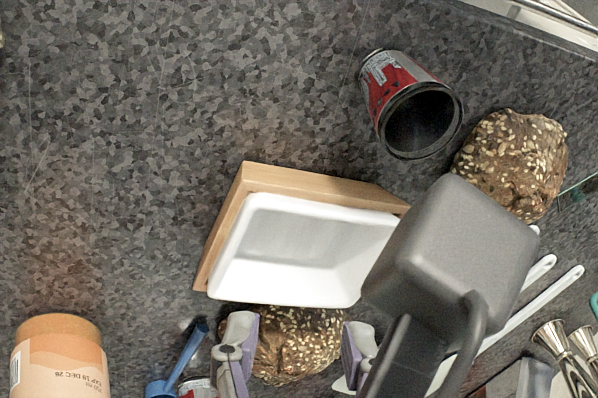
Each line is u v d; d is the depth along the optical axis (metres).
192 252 0.416
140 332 0.461
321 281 0.422
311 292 0.414
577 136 0.450
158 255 0.408
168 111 0.333
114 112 0.323
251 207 0.335
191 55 0.313
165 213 0.384
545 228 0.525
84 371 0.389
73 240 0.377
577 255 0.579
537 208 0.426
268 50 0.325
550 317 0.658
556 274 0.591
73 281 0.402
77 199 0.355
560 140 0.417
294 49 0.329
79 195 0.354
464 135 0.413
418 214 0.106
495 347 0.665
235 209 0.348
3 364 0.443
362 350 0.229
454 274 0.099
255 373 0.493
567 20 0.496
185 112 0.337
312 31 0.324
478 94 0.390
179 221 0.393
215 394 0.513
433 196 0.106
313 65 0.340
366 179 0.415
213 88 0.331
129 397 0.523
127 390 0.514
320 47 0.333
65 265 0.390
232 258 0.393
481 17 0.351
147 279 0.422
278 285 0.403
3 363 0.442
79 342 0.404
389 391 0.112
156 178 0.363
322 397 0.622
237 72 0.329
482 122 0.399
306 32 0.323
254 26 0.312
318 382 0.596
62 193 0.349
